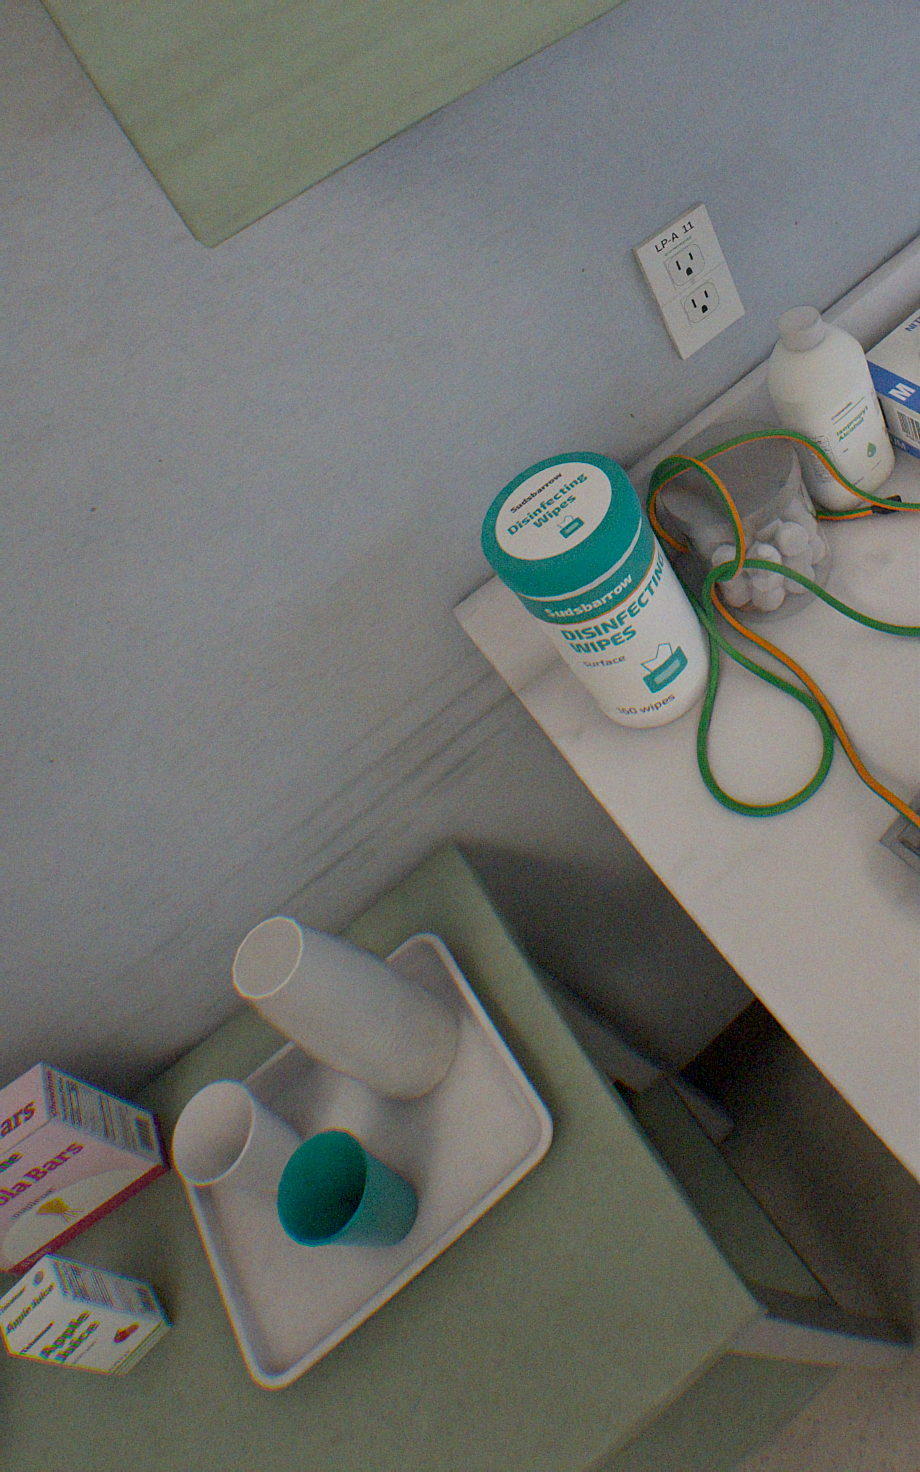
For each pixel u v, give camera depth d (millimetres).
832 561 793
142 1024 685
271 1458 460
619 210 744
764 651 744
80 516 569
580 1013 892
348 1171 574
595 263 745
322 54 280
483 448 732
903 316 938
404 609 729
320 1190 555
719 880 609
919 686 678
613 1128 590
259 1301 538
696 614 749
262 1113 588
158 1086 686
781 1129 1163
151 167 262
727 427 776
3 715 568
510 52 315
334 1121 633
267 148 278
